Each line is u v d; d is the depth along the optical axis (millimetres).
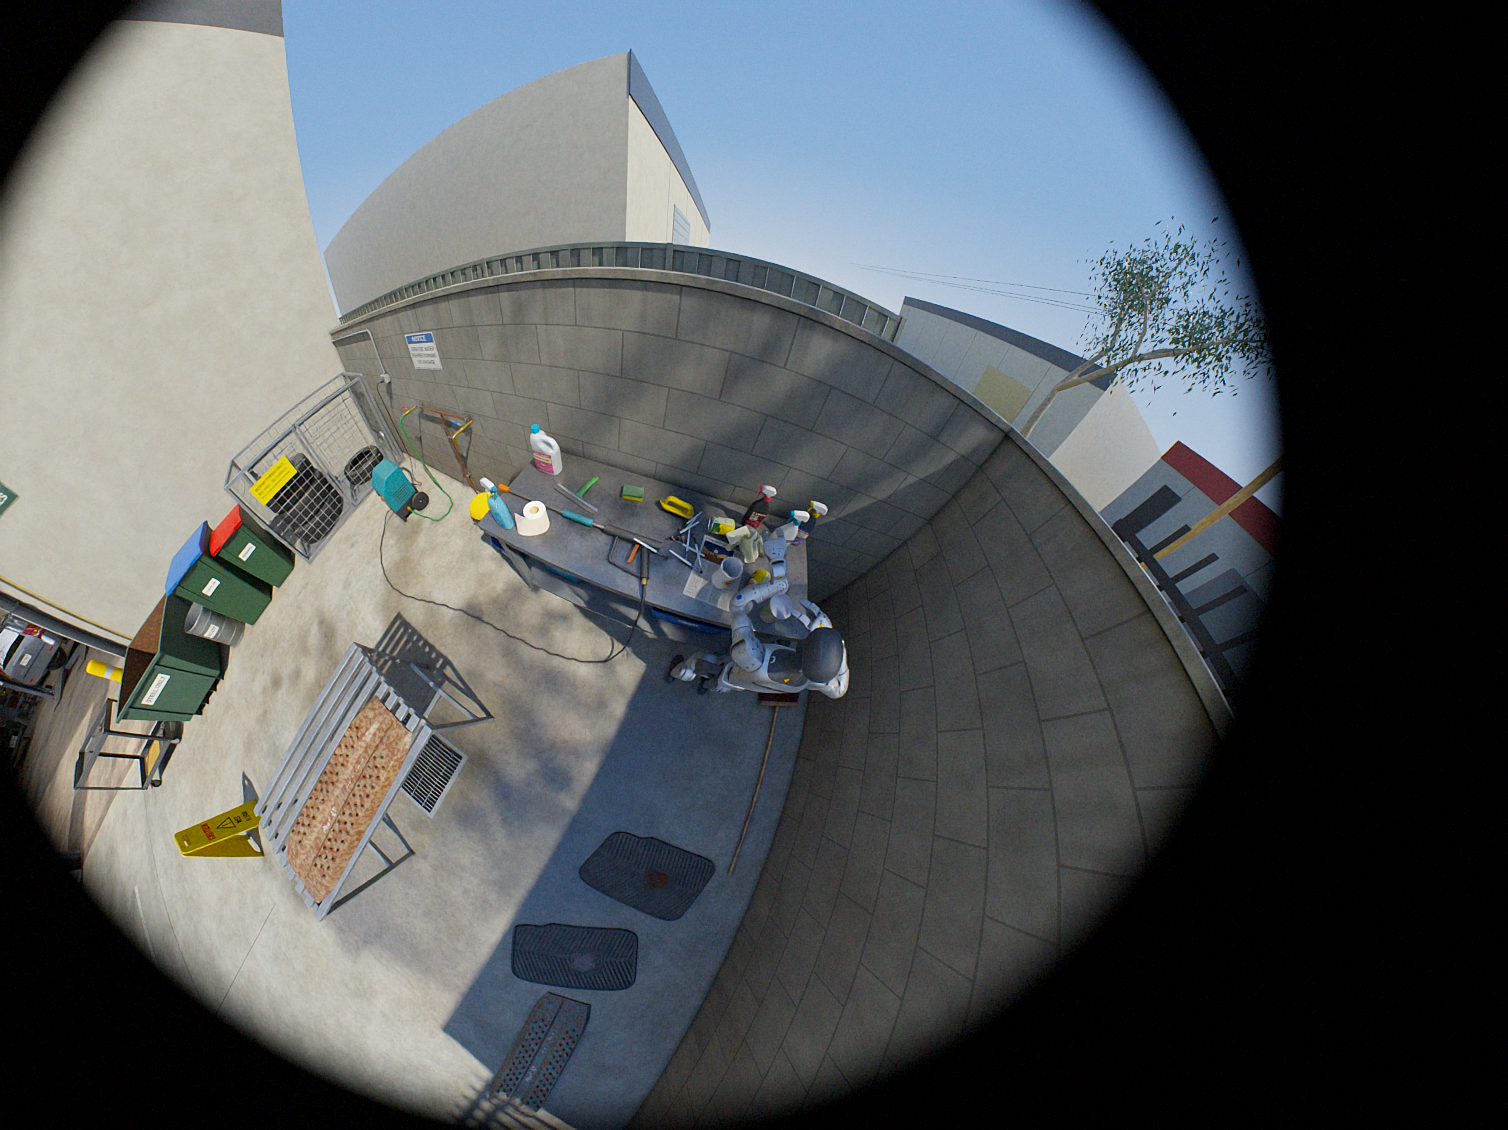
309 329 1508
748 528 1043
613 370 1024
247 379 963
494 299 965
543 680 1286
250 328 813
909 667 483
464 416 1660
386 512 2135
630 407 1115
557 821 594
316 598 1305
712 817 577
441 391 1582
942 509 619
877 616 854
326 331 1737
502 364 1217
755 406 875
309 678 797
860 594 1083
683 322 786
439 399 1657
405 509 2021
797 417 819
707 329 768
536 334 1031
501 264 2435
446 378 1466
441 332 1208
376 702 549
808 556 1245
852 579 1199
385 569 1694
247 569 867
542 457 1253
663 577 950
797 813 417
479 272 2565
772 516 1142
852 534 1004
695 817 594
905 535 823
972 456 428
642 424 1150
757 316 664
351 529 1924
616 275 741
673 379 949
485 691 1178
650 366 951
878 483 778
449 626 1465
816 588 1405
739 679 582
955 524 518
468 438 1829
